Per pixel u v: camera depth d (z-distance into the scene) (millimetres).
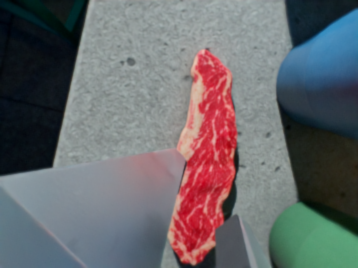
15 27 924
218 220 153
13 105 954
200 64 139
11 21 922
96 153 144
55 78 970
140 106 145
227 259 83
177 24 143
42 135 986
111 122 143
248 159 162
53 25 705
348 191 180
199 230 151
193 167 145
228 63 152
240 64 153
